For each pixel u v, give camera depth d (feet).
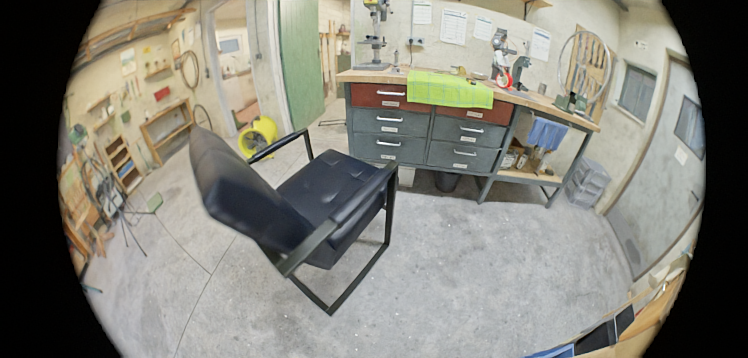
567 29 2.480
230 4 5.563
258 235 1.009
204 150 0.943
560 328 1.361
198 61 5.003
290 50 5.520
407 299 2.590
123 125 2.611
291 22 4.991
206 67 5.136
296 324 2.055
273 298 2.359
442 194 4.728
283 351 1.587
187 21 3.579
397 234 3.740
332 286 2.745
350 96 3.331
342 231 2.174
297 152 6.280
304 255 1.280
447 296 2.580
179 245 2.559
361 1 3.624
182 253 2.428
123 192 2.549
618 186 2.573
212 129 7.439
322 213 2.346
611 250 2.146
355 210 1.708
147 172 4.649
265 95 5.795
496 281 2.670
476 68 4.194
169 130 6.199
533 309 1.964
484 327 1.970
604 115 3.242
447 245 3.479
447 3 3.302
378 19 3.365
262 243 1.069
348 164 3.109
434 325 2.159
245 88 10.888
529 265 2.788
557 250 2.889
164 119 5.658
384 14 3.483
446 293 2.630
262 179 1.518
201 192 0.681
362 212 2.406
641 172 1.650
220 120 6.931
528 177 3.670
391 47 4.340
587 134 2.554
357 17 3.922
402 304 2.516
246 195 0.880
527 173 3.802
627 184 2.280
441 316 2.281
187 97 6.375
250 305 2.119
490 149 3.417
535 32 3.005
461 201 4.507
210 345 1.108
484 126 3.167
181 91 6.170
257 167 5.492
